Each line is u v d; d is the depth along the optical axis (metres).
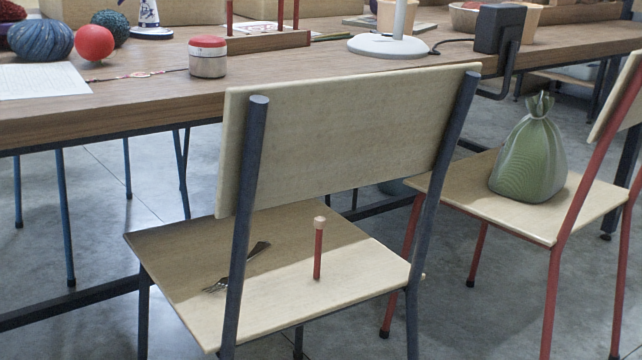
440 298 1.739
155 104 0.849
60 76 0.926
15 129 0.746
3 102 0.794
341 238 1.102
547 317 1.192
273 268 0.994
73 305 1.374
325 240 1.092
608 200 1.331
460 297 1.749
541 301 1.754
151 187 2.324
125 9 1.313
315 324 1.593
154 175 2.431
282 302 0.908
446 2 2.074
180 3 1.373
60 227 1.995
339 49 1.253
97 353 1.442
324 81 0.674
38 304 1.344
